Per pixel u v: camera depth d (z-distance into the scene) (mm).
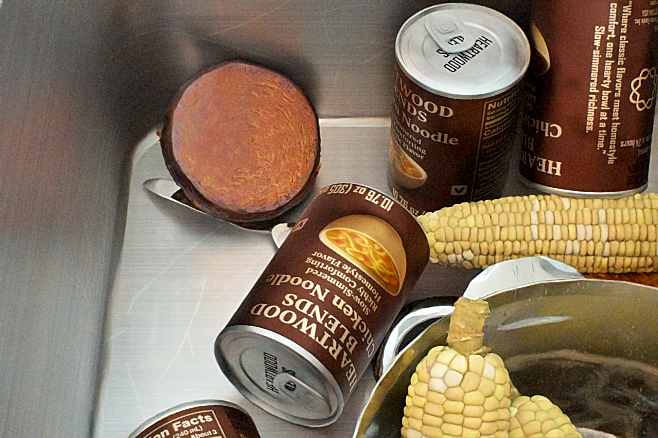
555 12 669
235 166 738
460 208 695
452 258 690
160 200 762
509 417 556
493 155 711
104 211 714
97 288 687
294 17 743
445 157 704
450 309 712
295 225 680
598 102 672
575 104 675
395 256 658
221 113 743
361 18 744
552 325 588
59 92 605
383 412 547
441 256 691
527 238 680
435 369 525
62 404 593
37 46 562
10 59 514
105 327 699
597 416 648
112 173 742
